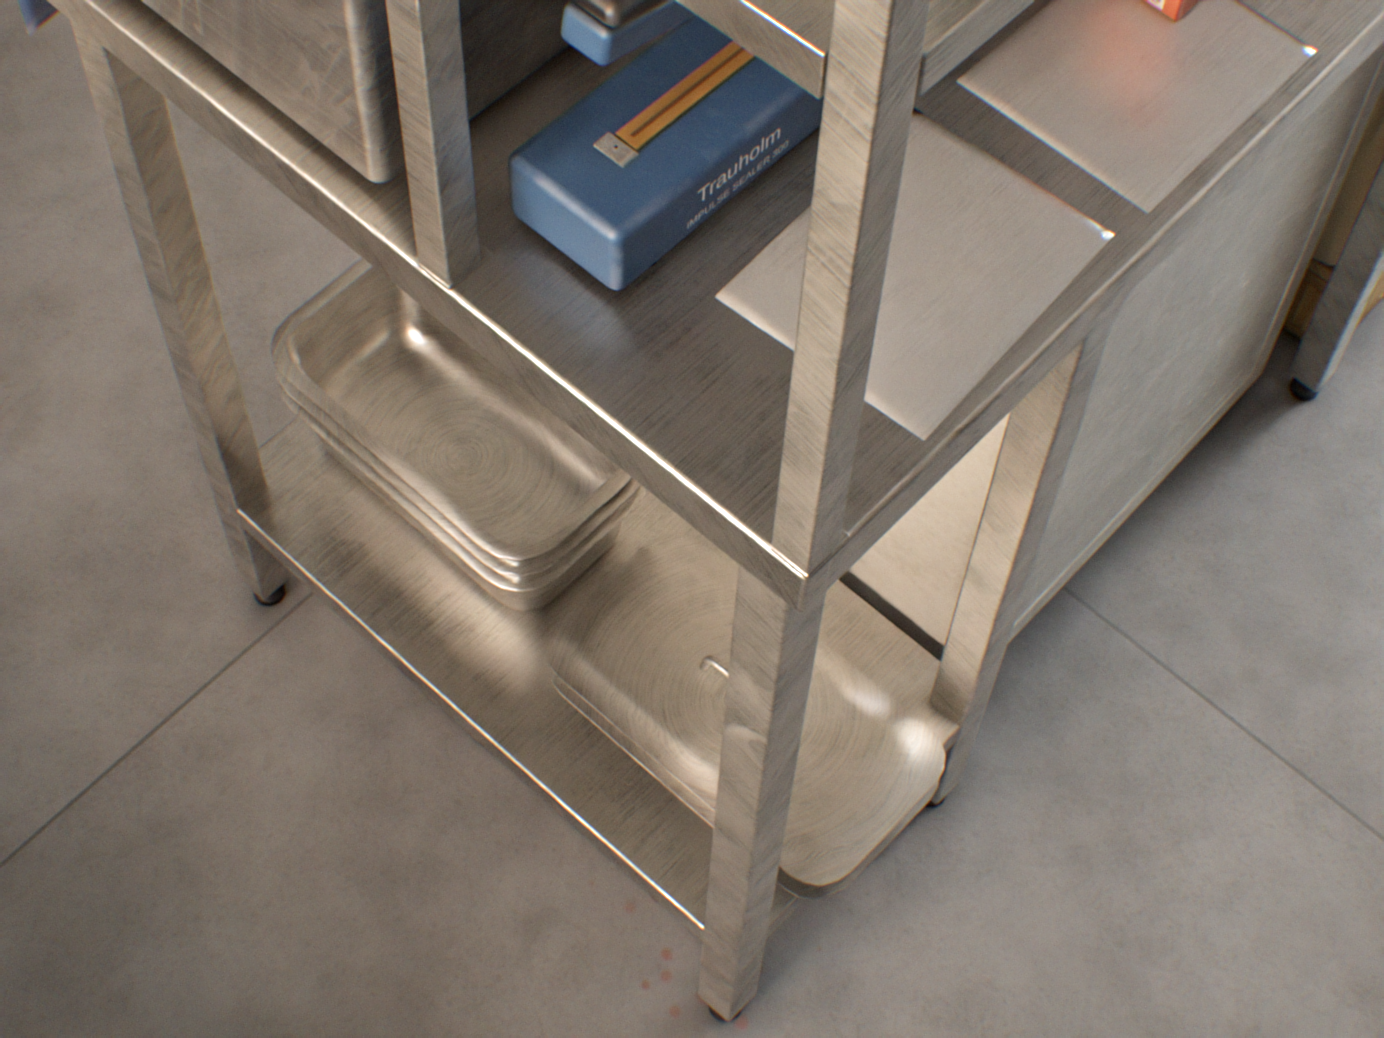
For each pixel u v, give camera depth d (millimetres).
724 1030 1874
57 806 1961
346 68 1095
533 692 1816
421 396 1902
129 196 1538
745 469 1099
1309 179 1815
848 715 1770
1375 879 1960
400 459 1751
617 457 1134
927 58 771
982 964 1911
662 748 1754
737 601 1226
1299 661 2075
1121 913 1939
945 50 779
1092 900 1945
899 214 1186
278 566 2022
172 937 1901
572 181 1118
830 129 794
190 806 1966
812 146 1209
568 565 1765
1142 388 1806
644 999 1887
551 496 1853
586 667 1786
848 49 753
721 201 1166
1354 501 2171
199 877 1931
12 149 2360
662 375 1127
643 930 1920
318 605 2077
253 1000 1874
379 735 2010
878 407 1120
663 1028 1874
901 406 1121
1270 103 1239
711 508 1092
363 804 1974
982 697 1795
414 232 1171
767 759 1362
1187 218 1205
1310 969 1914
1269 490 2175
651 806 1767
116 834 1949
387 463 1749
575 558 1769
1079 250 1177
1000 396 1131
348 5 1048
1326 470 2190
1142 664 2070
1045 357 1153
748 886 1558
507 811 1975
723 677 1784
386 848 1952
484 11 1134
